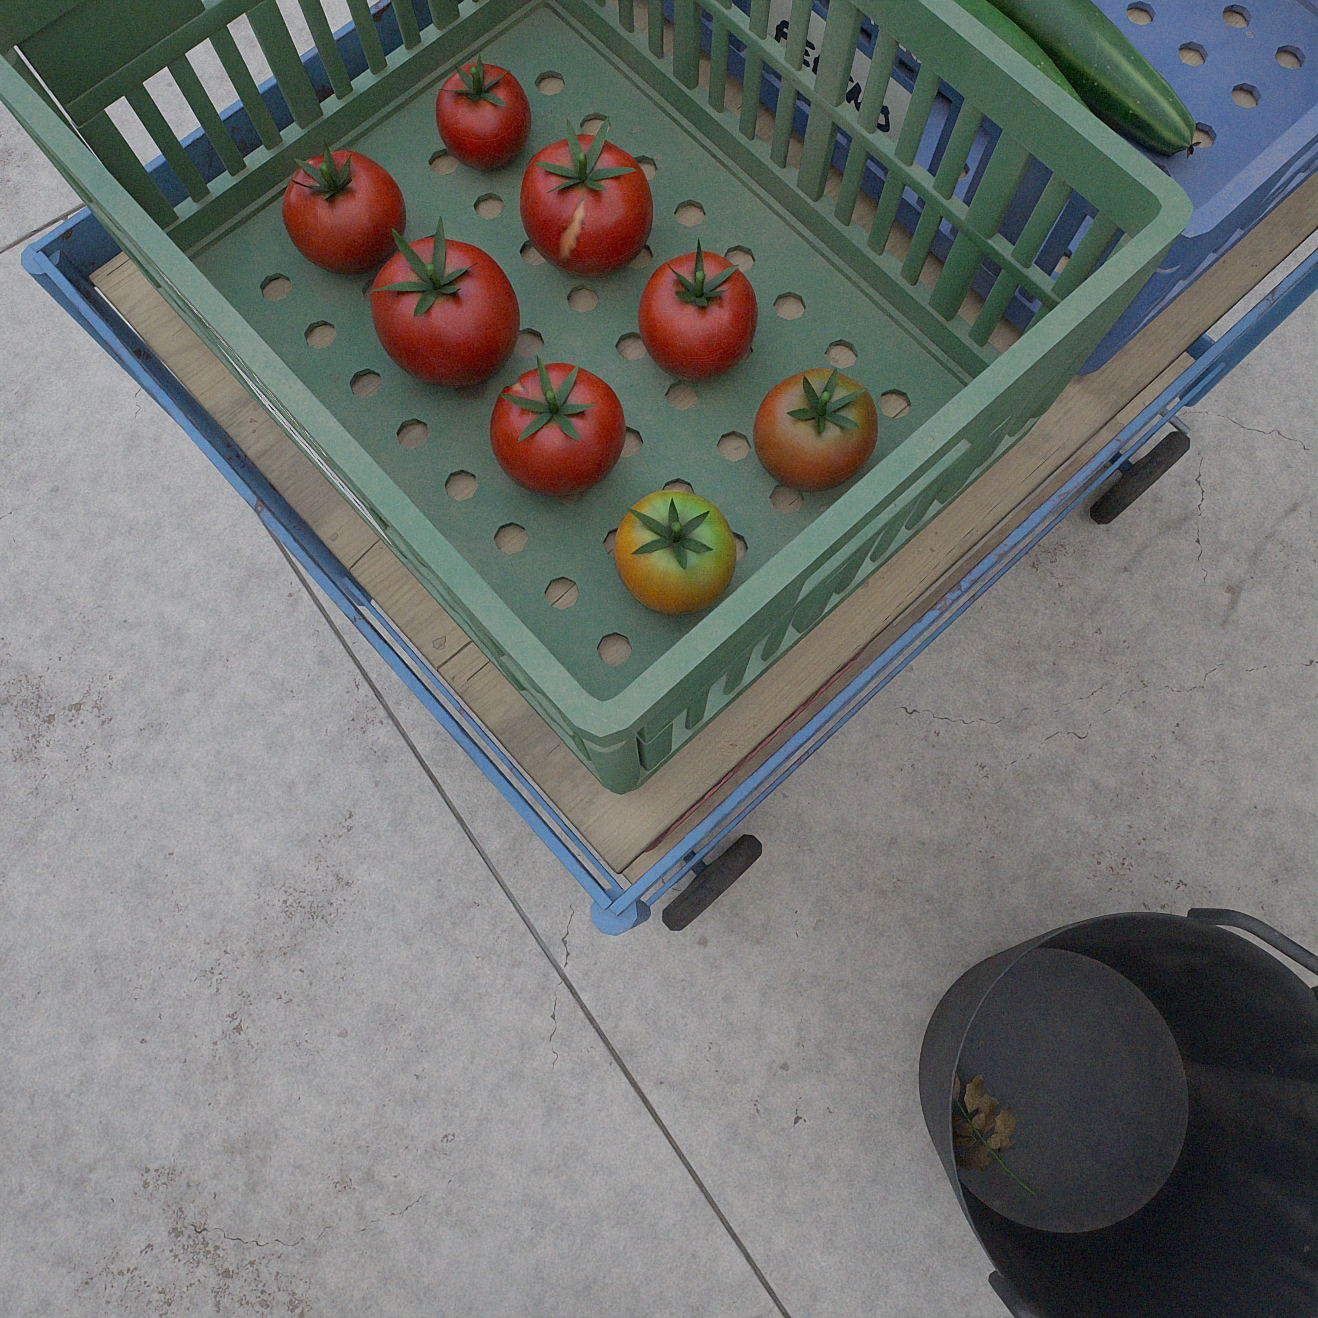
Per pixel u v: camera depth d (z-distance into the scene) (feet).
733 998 3.762
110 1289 3.537
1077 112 1.237
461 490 1.721
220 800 3.955
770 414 1.573
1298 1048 3.118
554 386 1.553
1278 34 1.919
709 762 1.604
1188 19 1.928
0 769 3.990
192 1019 3.756
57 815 3.944
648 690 1.062
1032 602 4.133
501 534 1.701
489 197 1.854
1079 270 1.400
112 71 1.487
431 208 1.836
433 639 1.657
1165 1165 3.602
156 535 4.228
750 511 1.687
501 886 3.875
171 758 3.996
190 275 1.188
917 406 1.733
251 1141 3.652
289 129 1.801
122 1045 3.735
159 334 1.798
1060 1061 3.690
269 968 3.799
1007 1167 3.604
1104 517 3.975
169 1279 3.544
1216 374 3.591
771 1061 3.708
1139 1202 3.574
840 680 3.385
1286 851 3.882
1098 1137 3.626
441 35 1.849
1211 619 4.111
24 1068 3.717
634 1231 3.572
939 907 3.839
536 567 1.665
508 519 1.686
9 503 4.267
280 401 1.154
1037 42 1.819
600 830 1.579
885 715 4.022
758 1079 3.693
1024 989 3.752
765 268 1.801
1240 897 3.841
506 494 1.697
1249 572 4.159
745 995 3.765
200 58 4.823
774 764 1.530
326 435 1.136
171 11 1.482
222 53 1.591
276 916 3.845
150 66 1.521
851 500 1.113
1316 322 4.440
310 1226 3.583
